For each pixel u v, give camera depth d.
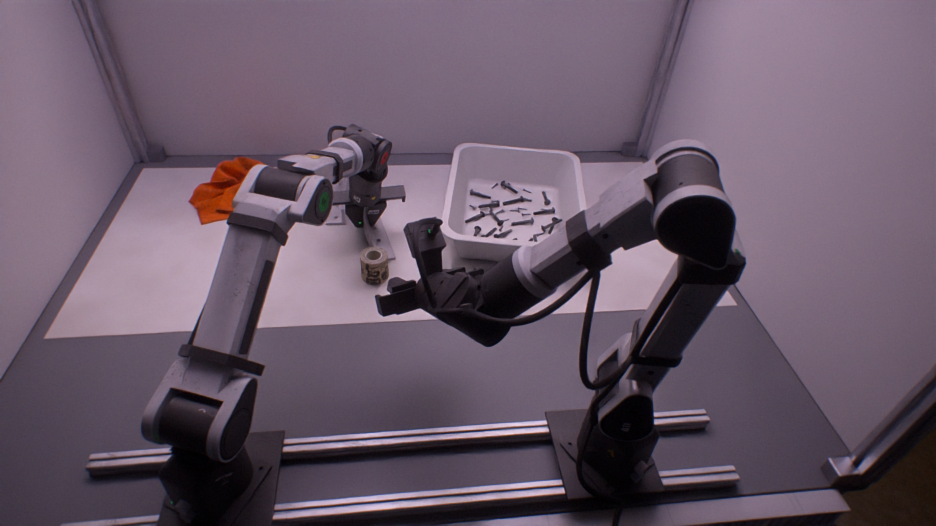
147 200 1.162
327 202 0.713
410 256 1.076
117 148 1.189
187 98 1.214
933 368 0.647
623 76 1.298
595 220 0.513
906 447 0.713
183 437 0.591
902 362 0.720
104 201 1.128
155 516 0.668
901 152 0.711
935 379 0.648
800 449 0.808
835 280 0.824
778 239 0.942
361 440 0.760
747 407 0.858
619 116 1.365
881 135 0.739
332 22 1.146
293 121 1.275
